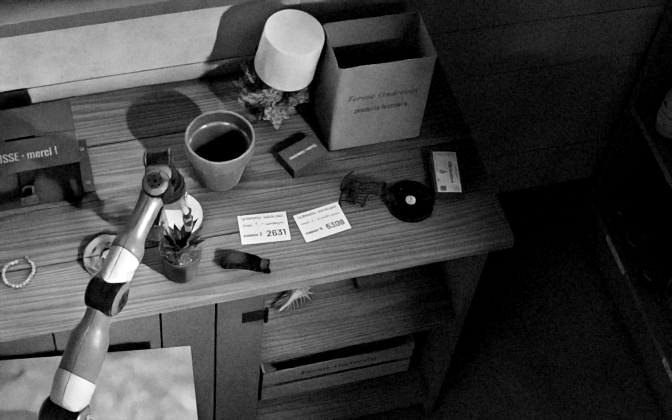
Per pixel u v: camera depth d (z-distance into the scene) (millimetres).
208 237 2425
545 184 3445
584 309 3471
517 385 3306
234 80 2671
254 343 2602
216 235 2428
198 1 2460
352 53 2533
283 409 3095
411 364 3206
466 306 2779
